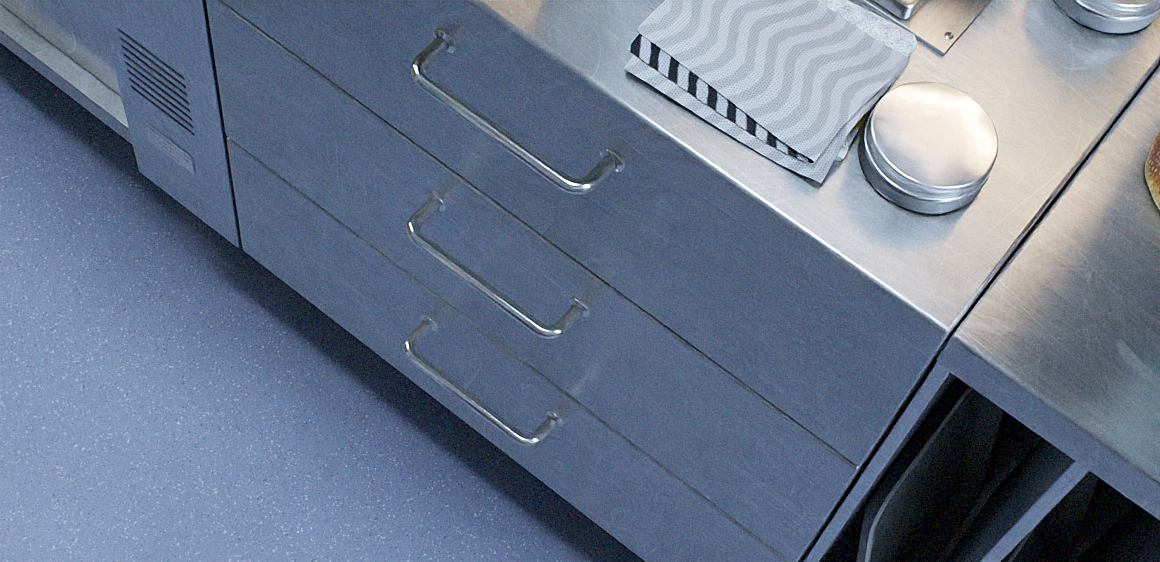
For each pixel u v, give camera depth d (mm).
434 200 1435
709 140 1094
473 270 1493
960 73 1146
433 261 1536
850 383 1211
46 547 1823
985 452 1714
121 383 1928
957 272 1066
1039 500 1168
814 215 1075
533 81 1201
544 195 1310
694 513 1555
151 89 1691
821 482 1348
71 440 1887
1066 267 1077
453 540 1881
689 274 1251
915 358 1134
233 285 2007
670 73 1103
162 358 1949
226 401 1932
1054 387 1032
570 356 1489
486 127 1200
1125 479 1030
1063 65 1160
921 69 1144
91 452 1883
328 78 1412
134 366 1940
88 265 1998
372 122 1416
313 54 1398
